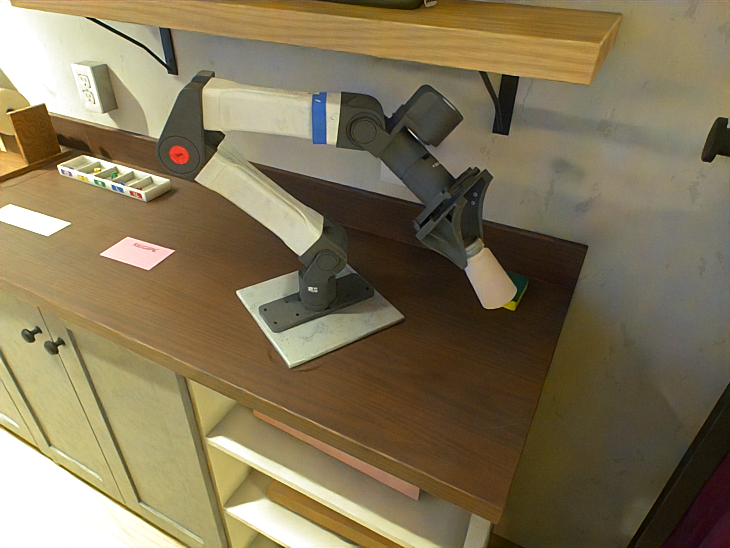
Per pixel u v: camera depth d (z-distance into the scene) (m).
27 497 1.572
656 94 0.759
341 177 1.109
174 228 1.128
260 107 0.683
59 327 1.036
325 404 0.734
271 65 1.049
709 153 0.482
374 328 0.853
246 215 1.179
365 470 0.945
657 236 0.860
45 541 1.465
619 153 0.823
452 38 0.625
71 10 0.905
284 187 1.175
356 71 0.967
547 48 0.581
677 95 0.747
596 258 0.930
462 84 0.886
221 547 1.248
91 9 0.881
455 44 0.627
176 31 1.120
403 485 0.906
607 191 0.862
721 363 0.919
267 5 0.742
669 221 0.839
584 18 0.684
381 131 0.686
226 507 1.164
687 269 0.864
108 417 1.186
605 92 0.789
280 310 0.872
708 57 0.708
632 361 1.001
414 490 0.897
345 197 1.106
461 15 0.692
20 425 1.553
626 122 0.796
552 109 0.837
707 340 0.910
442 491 0.645
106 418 1.192
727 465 0.794
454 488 0.631
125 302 0.916
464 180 0.706
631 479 1.153
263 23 0.737
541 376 0.783
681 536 0.936
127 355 0.952
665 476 1.104
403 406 0.732
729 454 0.799
